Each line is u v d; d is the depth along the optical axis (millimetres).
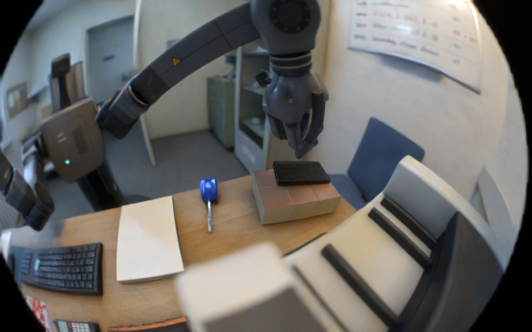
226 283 66
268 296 62
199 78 2222
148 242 269
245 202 423
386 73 670
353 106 957
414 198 174
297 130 256
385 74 678
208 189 382
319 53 959
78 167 405
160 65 215
